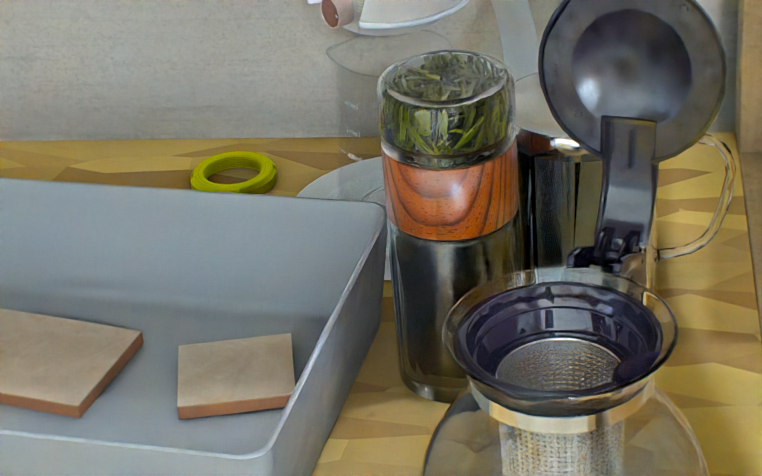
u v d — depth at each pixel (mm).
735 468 811
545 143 853
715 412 849
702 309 928
